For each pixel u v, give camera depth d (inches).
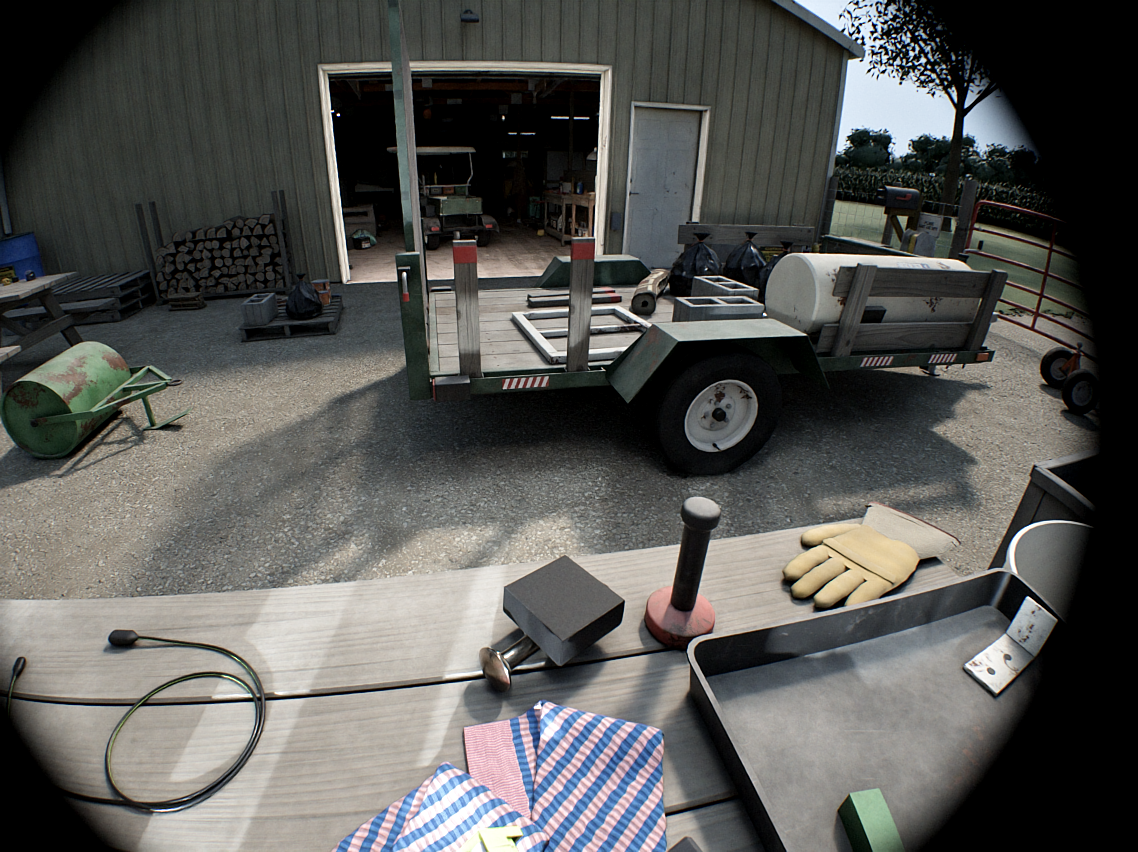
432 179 806.59
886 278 86.77
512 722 16.18
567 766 14.62
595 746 14.95
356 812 13.62
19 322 191.39
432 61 215.08
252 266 223.85
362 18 203.58
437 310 121.89
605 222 259.42
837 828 12.49
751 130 248.97
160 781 13.85
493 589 21.74
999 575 18.82
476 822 12.97
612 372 88.28
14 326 129.04
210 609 20.45
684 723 16.13
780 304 101.02
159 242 221.98
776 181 262.62
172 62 197.00
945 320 96.83
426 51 213.66
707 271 128.43
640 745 14.79
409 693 17.29
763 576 22.16
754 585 21.69
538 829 12.51
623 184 252.42
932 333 94.93
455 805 13.45
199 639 19.01
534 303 123.22
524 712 16.67
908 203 202.46
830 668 17.48
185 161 216.05
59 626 18.94
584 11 215.24
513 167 676.60
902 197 200.87
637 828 13.06
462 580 22.23
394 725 16.19
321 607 20.78
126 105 200.51
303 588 21.73
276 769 14.63
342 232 247.27
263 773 14.48
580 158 532.37
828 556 22.48
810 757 14.56
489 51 217.49
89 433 103.45
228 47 199.10
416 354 80.81
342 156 648.56
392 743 15.62
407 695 17.22
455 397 79.97
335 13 200.92
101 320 197.54
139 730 15.33
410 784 14.44
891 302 92.59
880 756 14.27
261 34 199.36
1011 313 209.89
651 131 248.49
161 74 198.18
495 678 16.86
